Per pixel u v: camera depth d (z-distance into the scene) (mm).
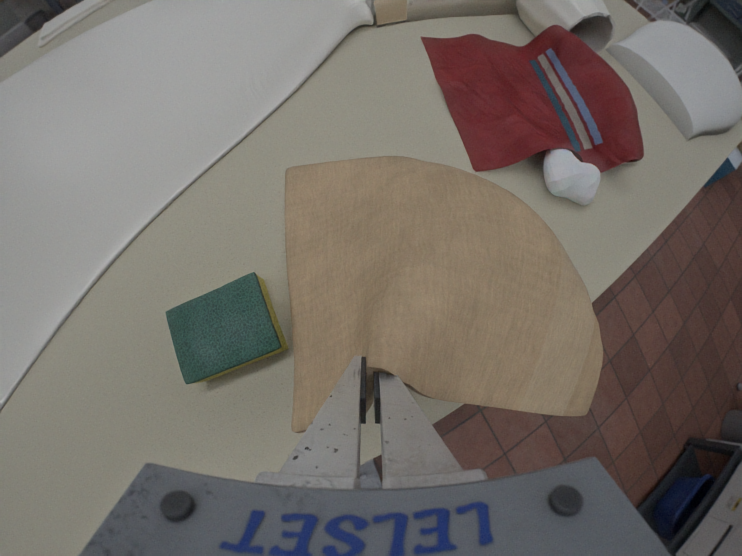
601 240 250
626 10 414
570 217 254
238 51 287
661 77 290
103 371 205
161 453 192
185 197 246
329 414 96
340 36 289
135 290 224
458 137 269
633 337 1097
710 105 279
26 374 196
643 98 319
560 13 261
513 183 259
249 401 208
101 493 176
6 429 179
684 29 291
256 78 275
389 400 104
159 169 249
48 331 206
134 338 214
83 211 236
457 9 319
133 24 325
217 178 251
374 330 145
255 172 253
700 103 280
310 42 279
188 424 200
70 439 186
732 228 1307
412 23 320
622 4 422
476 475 65
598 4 241
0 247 223
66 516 165
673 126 310
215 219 241
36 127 270
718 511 591
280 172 253
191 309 199
